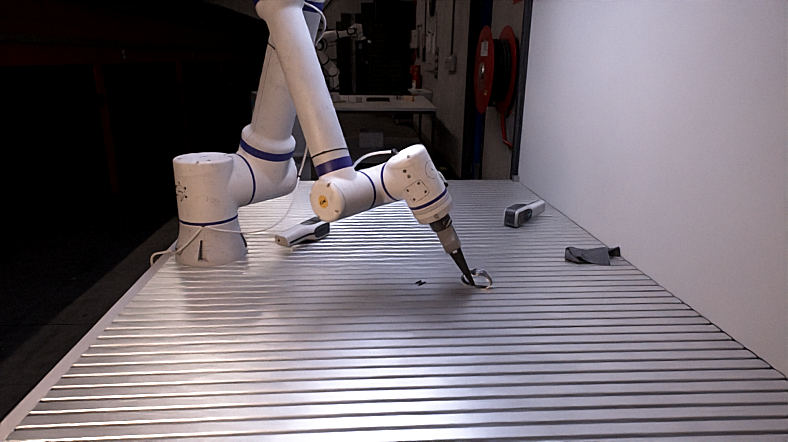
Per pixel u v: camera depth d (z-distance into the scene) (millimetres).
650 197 1387
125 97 5487
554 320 1161
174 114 12380
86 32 4641
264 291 1292
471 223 1836
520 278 1380
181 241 1457
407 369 973
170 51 6651
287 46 1175
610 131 1596
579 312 1199
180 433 805
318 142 1182
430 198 1214
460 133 5520
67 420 833
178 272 1406
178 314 1172
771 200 993
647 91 1398
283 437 798
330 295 1271
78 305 2929
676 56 1274
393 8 12668
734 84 1085
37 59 3945
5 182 5690
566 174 1923
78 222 4369
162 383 929
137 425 833
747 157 1051
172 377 944
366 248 1586
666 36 1314
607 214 1619
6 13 3643
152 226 4284
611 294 1292
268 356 1011
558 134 1994
